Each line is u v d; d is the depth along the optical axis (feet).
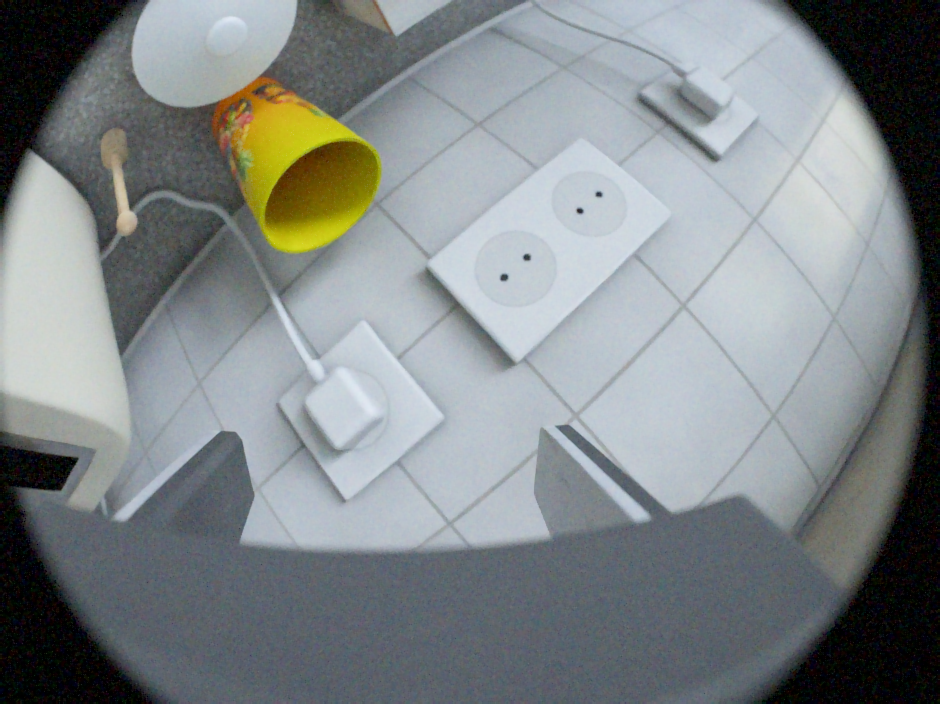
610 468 0.251
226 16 0.445
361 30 0.871
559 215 0.873
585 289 0.832
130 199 0.769
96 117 0.534
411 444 0.841
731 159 0.867
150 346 1.068
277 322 0.988
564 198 0.880
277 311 0.914
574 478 0.268
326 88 0.968
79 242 0.526
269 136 0.665
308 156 0.918
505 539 0.797
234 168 0.731
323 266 0.994
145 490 0.190
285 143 0.647
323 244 0.859
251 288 1.025
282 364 0.962
